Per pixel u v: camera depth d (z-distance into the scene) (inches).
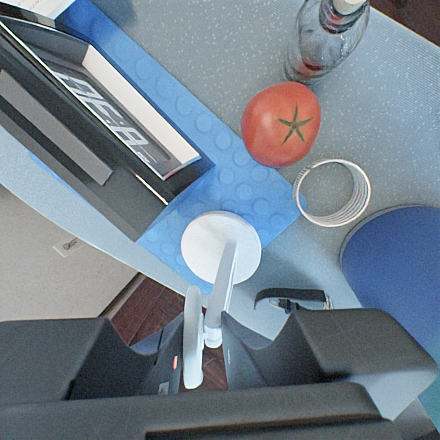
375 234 6.96
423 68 6.17
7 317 24.32
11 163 10.48
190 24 6.86
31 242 31.11
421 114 6.59
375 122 6.90
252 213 8.83
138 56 7.39
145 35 7.23
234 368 3.44
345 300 9.73
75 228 11.31
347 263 7.87
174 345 3.55
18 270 27.85
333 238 8.70
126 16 7.13
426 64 6.13
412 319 4.68
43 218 34.67
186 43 7.09
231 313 11.46
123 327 15.92
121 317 16.28
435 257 5.00
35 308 26.67
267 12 6.37
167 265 10.85
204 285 10.88
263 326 11.37
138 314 17.45
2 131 9.86
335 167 7.65
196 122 7.86
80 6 7.16
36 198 11.04
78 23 7.37
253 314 11.18
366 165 7.43
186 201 9.22
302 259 9.35
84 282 33.05
